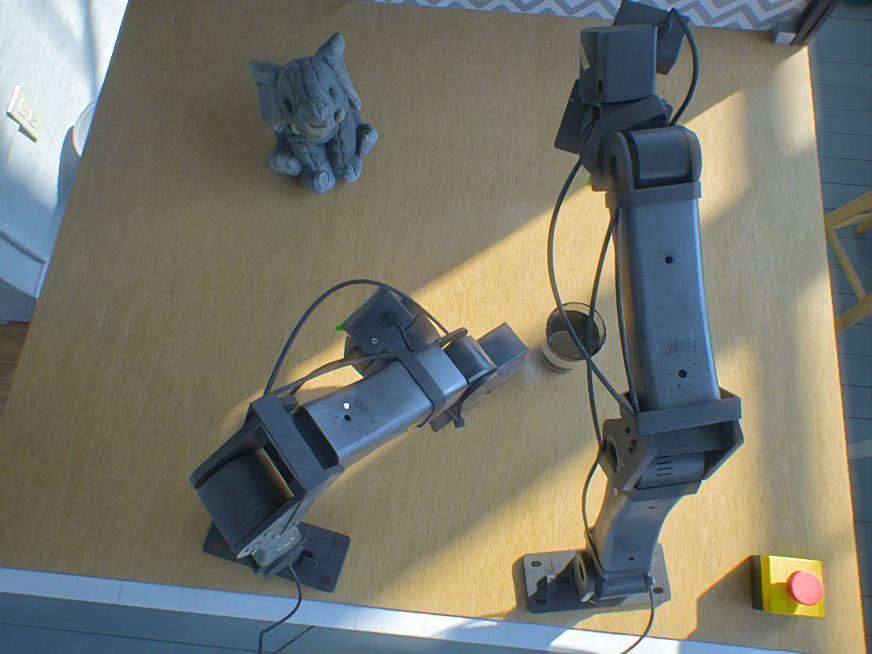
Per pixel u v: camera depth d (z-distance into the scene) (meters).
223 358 1.005
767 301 1.029
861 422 1.716
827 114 2.007
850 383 1.748
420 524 0.929
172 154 1.117
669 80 1.157
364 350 0.745
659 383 0.527
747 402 0.980
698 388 0.527
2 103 1.480
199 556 0.917
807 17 1.122
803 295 1.031
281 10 1.210
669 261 0.535
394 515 0.933
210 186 1.097
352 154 1.066
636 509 0.647
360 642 1.562
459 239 1.065
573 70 1.165
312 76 0.903
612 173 0.561
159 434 0.970
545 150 1.115
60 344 1.014
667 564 0.910
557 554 0.905
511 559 0.913
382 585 0.904
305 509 0.567
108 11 1.861
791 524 0.926
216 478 0.553
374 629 0.890
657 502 0.634
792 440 0.962
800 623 0.886
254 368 1.000
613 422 0.594
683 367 0.529
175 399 0.986
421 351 0.662
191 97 1.152
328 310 1.028
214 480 0.553
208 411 0.980
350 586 0.904
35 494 0.944
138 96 1.153
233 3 1.215
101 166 1.110
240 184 1.098
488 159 1.110
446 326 1.019
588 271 1.046
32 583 0.910
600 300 1.031
